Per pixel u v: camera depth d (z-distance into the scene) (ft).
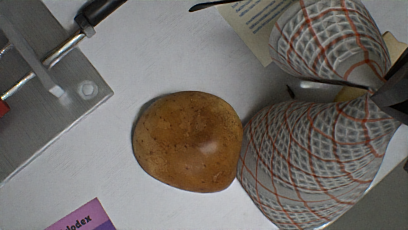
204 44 2.259
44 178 2.214
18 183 2.213
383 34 2.250
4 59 2.220
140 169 2.218
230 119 2.067
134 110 2.237
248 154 2.086
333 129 1.630
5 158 2.188
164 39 2.260
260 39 2.258
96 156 2.222
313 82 2.247
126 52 2.256
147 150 2.070
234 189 2.213
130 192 2.211
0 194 2.209
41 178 2.214
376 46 1.540
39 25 2.231
